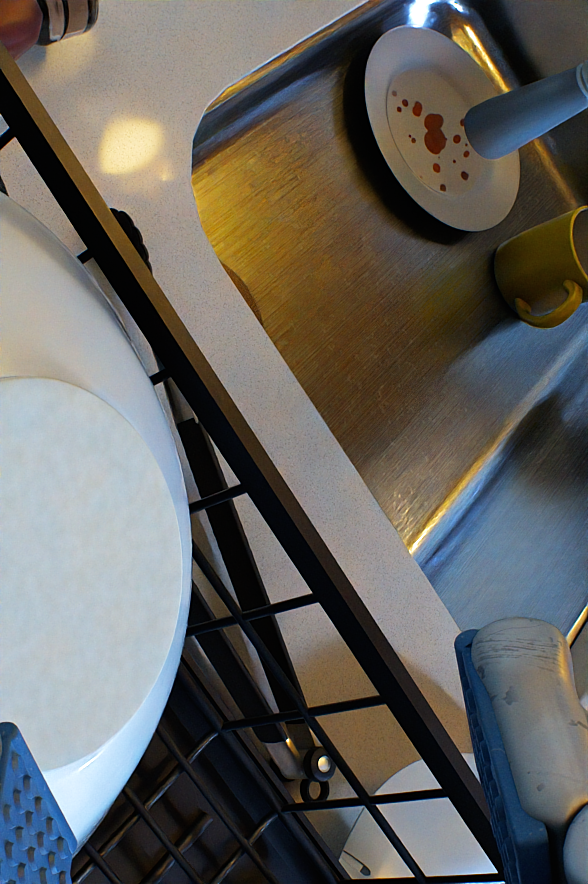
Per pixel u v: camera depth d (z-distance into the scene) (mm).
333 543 621
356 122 1061
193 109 616
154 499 294
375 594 633
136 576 289
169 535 298
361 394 1002
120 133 584
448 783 430
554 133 1210
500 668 143
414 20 1141
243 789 501
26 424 266
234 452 395
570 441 1048
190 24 626
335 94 1051
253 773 477
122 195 578
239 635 574
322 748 554
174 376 391
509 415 1114
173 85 611
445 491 1042
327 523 621
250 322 614
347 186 1038
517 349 1141
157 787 454
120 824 464
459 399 1076
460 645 150
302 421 623
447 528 1023
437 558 997
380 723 619
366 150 1062
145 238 582
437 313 1079
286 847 509
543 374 1157
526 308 1121
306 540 399
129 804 468
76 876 425
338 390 987
